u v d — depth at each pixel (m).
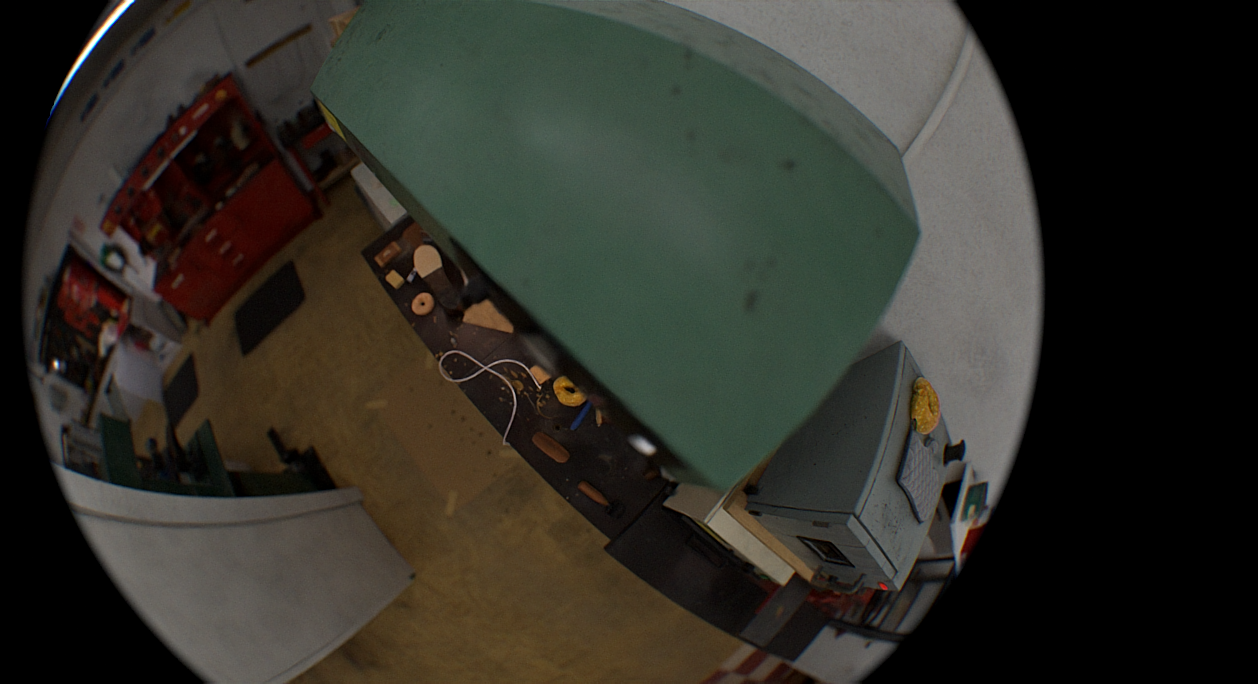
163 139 0.954
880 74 0.162
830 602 0.354
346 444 1.682
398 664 0.875
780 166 0.196
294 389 1.836
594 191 0.274
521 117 0.308
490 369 1.043
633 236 0.259
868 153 0.167
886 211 0.145
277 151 2.029
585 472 0.879
